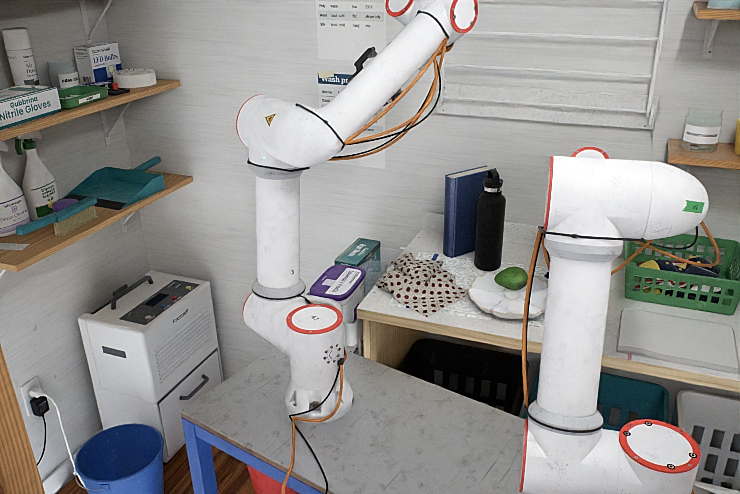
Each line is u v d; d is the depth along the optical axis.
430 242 1.974
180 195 2.377
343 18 1.891
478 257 1.775
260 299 1.411
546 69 1.712
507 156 1.879
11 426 0.464
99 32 2.173
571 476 1.005
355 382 1.509
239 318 2.515
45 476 2.236
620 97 1.691
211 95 2.159
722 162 1.524
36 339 2.115
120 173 2.247
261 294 1.405
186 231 2.436
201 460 1.462
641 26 1.624
